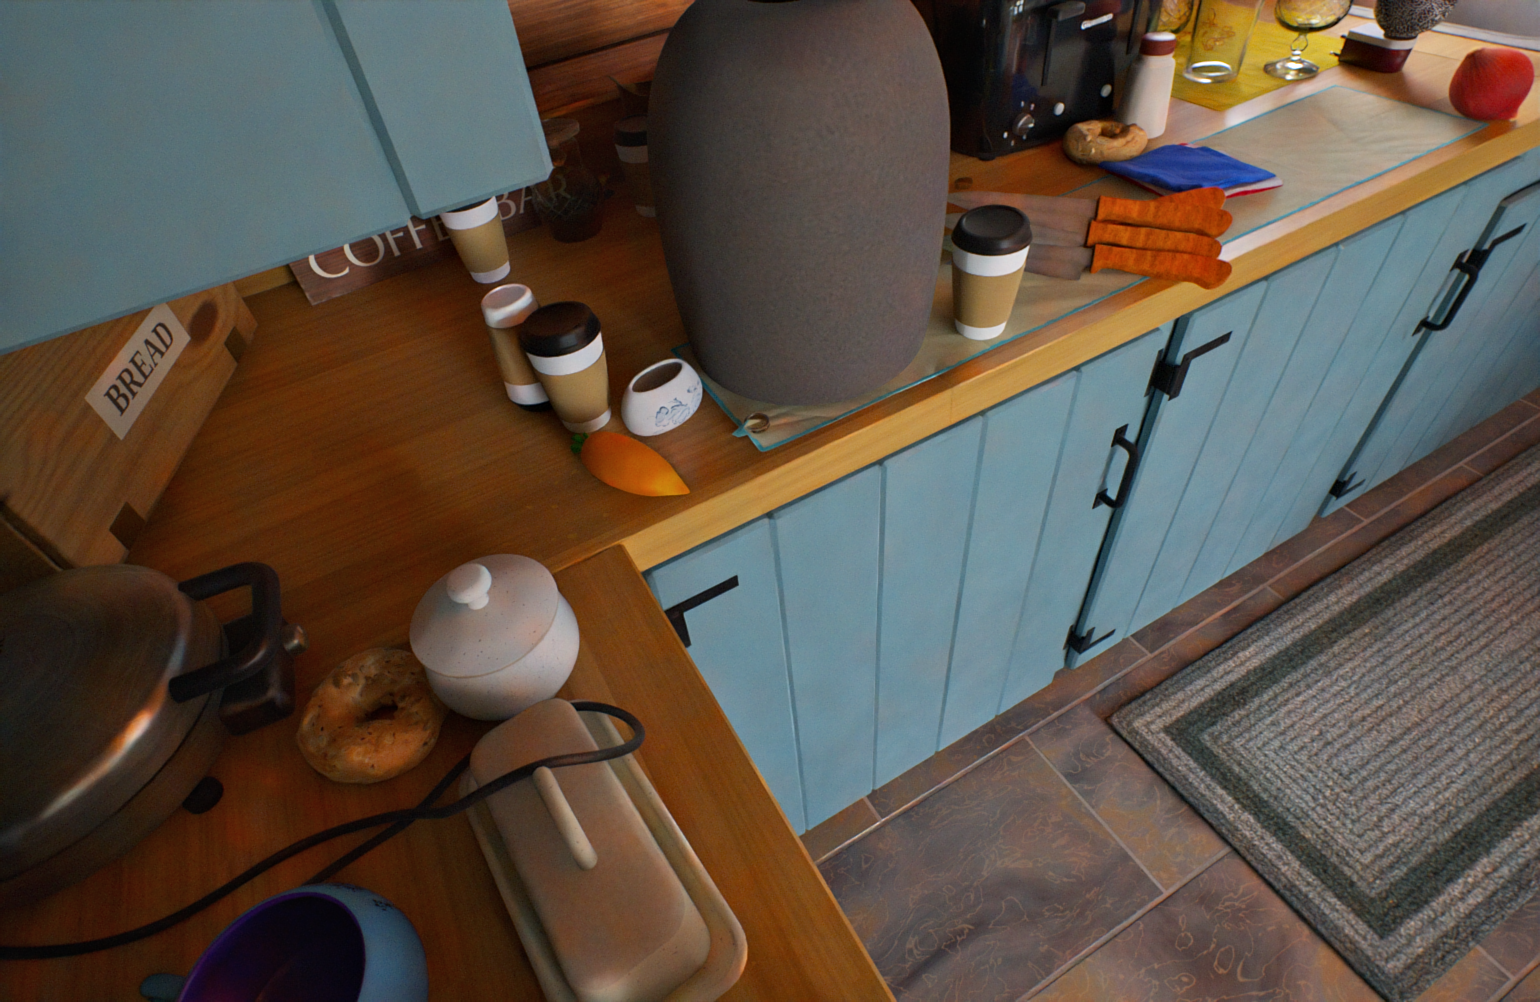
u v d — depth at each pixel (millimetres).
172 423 719
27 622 481
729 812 452
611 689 518
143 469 675
